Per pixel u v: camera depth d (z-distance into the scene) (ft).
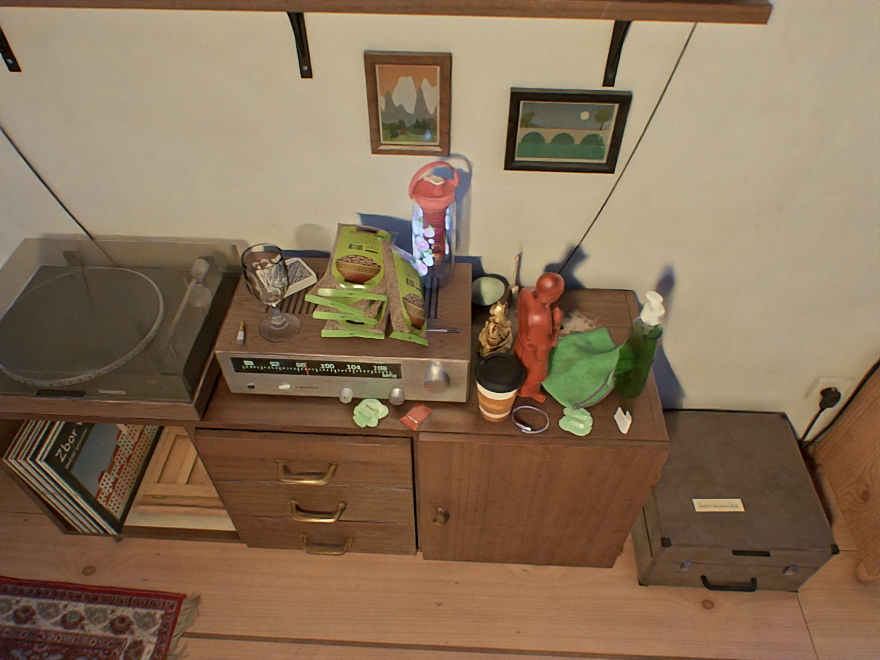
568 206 3.992
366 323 3.501
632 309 4.291
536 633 4.779
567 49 3.282
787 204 3.906
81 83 3.535
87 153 3.865
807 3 3.065
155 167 3.917
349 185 3.951
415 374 3.525
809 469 5.775
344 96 3.525
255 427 3.653
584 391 3.762
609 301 4.343
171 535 4.777
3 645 4.665
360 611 4.882
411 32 3.255
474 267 4.395
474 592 4.989
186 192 4.044
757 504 4.719
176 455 5.211
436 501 4.064
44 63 3.459
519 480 3.829
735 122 3.531
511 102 3.443
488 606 4.915
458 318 3.643
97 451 4.546
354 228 3.533
